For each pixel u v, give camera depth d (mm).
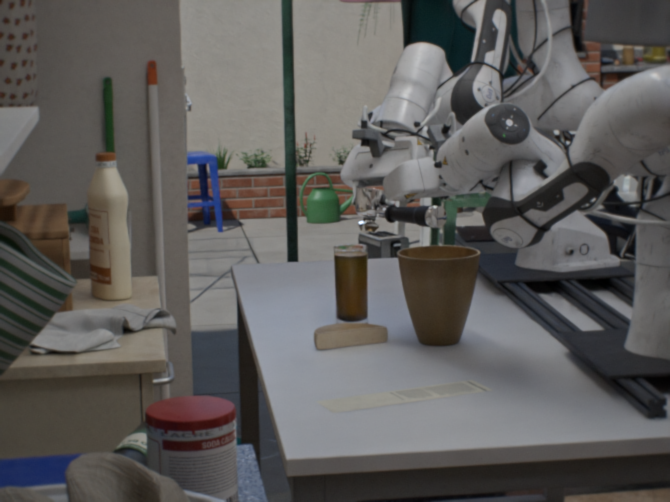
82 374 2155
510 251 8132
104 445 2187
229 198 9379
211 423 1527
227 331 6378
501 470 2073
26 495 1165
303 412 2237
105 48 3876
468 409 2236
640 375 2276
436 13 5479
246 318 2878
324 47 9758
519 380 2392
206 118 9724
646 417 2176
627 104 2054
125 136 3921
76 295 2628
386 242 7376
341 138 9874
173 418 1526
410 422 2176
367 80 9835
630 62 9671
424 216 2544
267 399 2351
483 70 2699
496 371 2450
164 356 2183
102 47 3874
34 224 2485
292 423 2182
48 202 3920
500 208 2254
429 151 2656
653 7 5660
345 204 9272
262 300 3036
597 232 3130
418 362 2518
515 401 2274
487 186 2398
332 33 9750
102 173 2558
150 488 1198
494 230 2277
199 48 9643
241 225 9193
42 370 2145
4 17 3635
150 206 3961
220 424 1532
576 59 3052
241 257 8105
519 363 2499
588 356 2386
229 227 9116
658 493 4268
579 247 3114
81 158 3914
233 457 1558
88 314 2335
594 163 2123
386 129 2717
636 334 2399
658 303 2365
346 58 9791
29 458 1525
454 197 6966
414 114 2701
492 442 2074
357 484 2050
